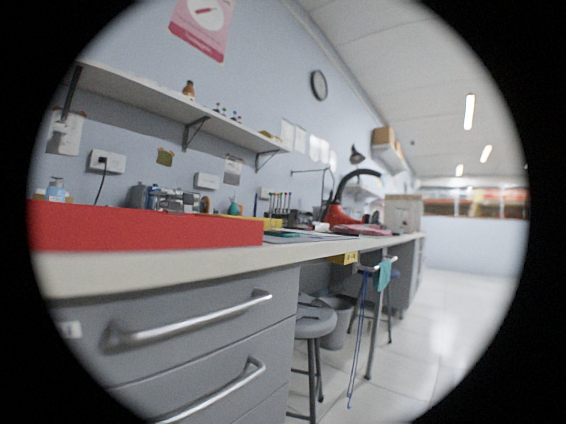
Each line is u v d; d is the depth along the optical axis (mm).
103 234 168
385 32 1926
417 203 2771
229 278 277
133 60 820
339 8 1734
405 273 1836
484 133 3618
